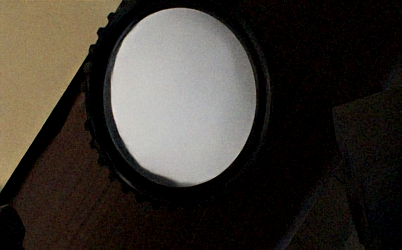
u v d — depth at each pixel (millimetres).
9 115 152
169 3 107
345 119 84
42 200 158
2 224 91
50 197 158
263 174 159
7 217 93
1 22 152
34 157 158
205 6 107
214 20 108
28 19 152
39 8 153
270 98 104
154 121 105
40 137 158
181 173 107
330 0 160
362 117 83
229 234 158
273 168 159
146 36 107
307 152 159
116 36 107
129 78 106
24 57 152
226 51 107
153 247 158
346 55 160
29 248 158
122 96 107
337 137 91
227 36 108
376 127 81
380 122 81
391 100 84
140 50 107
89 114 104
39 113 151
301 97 159
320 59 159
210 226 158
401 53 160
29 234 158
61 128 158
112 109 107
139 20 108
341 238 958
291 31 159
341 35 160
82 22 152
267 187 159
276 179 159
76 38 152
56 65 152
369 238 83
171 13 108
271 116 104
